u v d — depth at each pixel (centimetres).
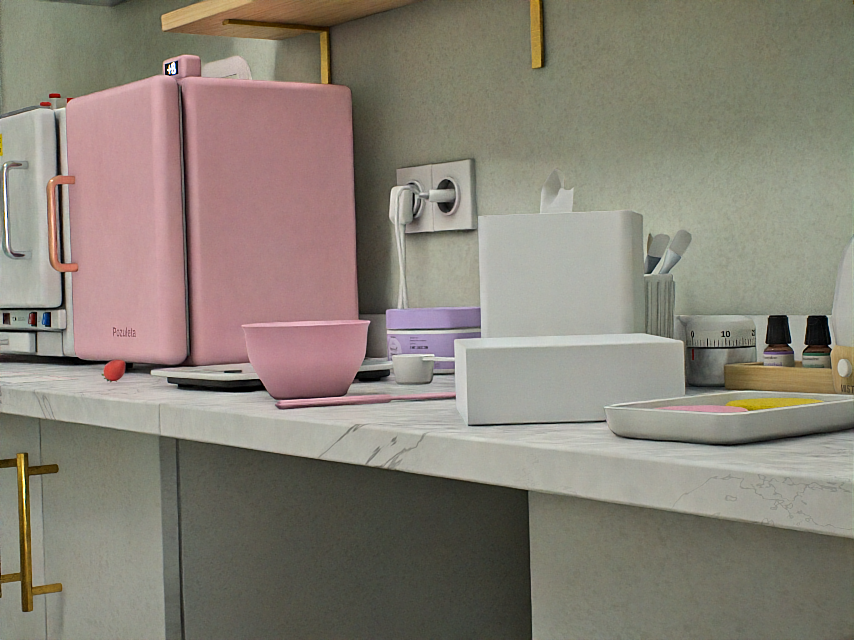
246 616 154.2
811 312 143.0
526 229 132.4
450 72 186.6
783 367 129.7
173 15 204.9
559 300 132.0
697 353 139.9
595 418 109.6
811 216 142.6
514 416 109.4
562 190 134.4
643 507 94.6
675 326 155.1
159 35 249.4
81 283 197.6
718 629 89.9
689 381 141.2
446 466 104.5
